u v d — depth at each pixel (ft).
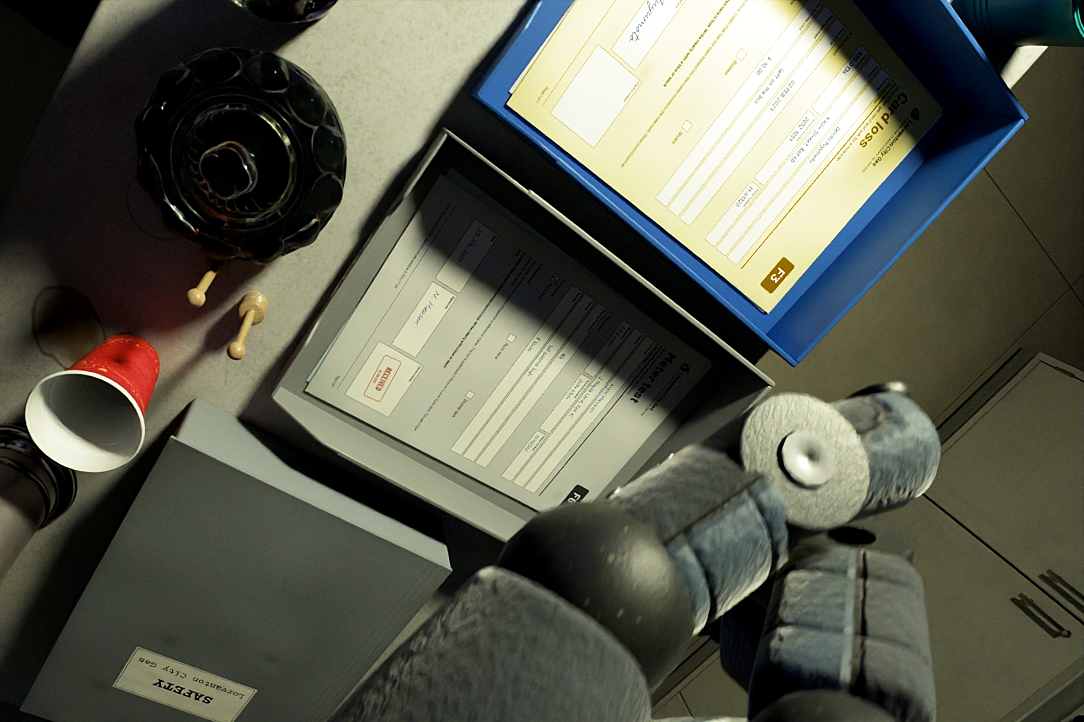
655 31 1.575
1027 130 4.631
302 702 2.159
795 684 0.232
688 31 1.583
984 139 1.668
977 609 4.711
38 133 1.541
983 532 4.936
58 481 1.907
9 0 3.170
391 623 2.044
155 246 1.693
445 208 1.711
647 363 1.987
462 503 2.021
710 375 2.039
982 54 1.514
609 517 0.242
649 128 1.678
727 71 1.635
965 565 4.929
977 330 5.370
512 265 1.802
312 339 1.838
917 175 1.801
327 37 1.525
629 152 1.700
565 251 1.808
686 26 1.577
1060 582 4.272
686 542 0.241
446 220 1.726
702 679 6.339
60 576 2.121
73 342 1.780
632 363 1.981
